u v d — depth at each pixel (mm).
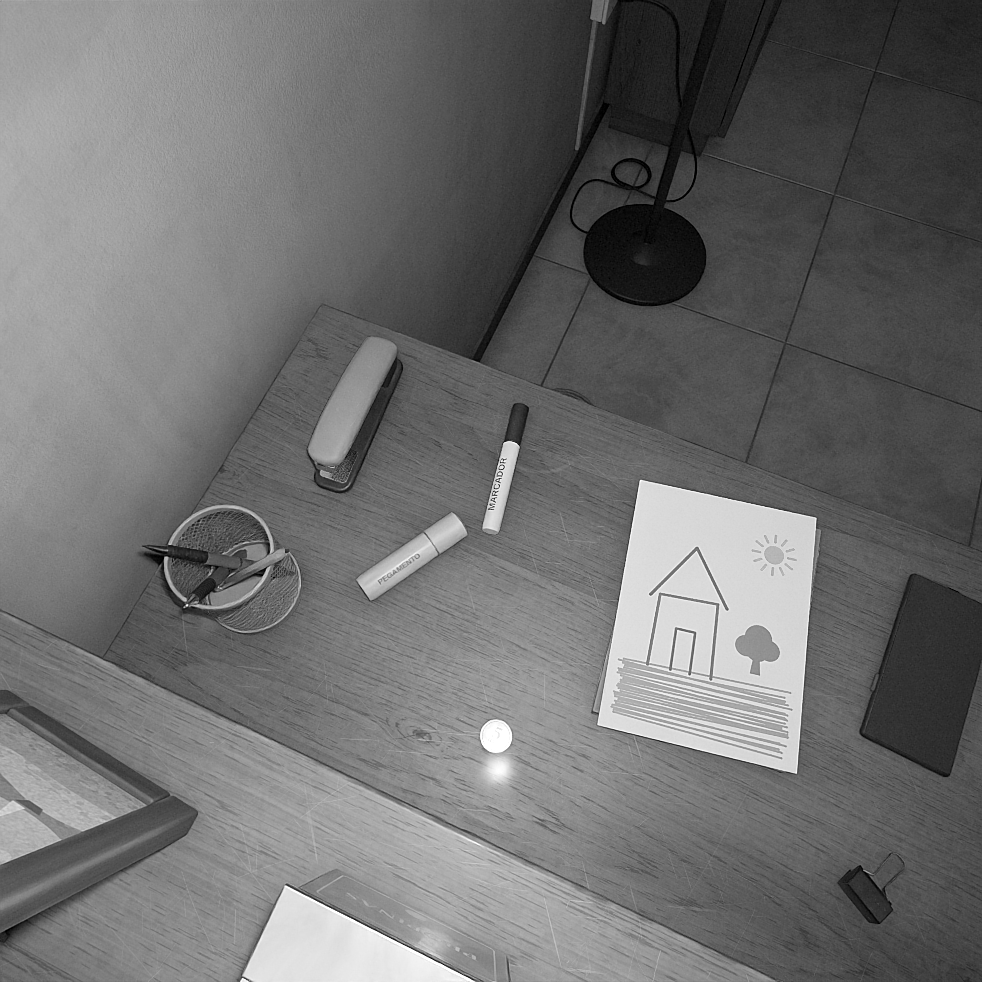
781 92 1902
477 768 594
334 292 827
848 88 1908
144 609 641
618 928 366
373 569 632
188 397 638
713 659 613
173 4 462
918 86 1912
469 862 376
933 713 601
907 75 1926
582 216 1751
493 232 1344
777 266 1699
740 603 630
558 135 1531
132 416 577
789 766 582
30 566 532
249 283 660
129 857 325
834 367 1600
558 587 649
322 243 758
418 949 287
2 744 353
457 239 1165
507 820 579
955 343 1623
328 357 735
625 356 1608
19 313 441
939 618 629
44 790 334
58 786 343
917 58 1950
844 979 541
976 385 1584
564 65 1370
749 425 1547
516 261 1603
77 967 359
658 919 555
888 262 1704
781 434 1540
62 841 298
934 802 585
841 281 1683
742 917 555
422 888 372
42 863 278
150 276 536
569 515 674
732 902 559
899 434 1540
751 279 1685
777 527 656
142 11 442
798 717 596
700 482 686
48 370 479
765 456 1521
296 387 722
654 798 586
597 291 1672
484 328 1549
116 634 672
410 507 676
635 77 1699
